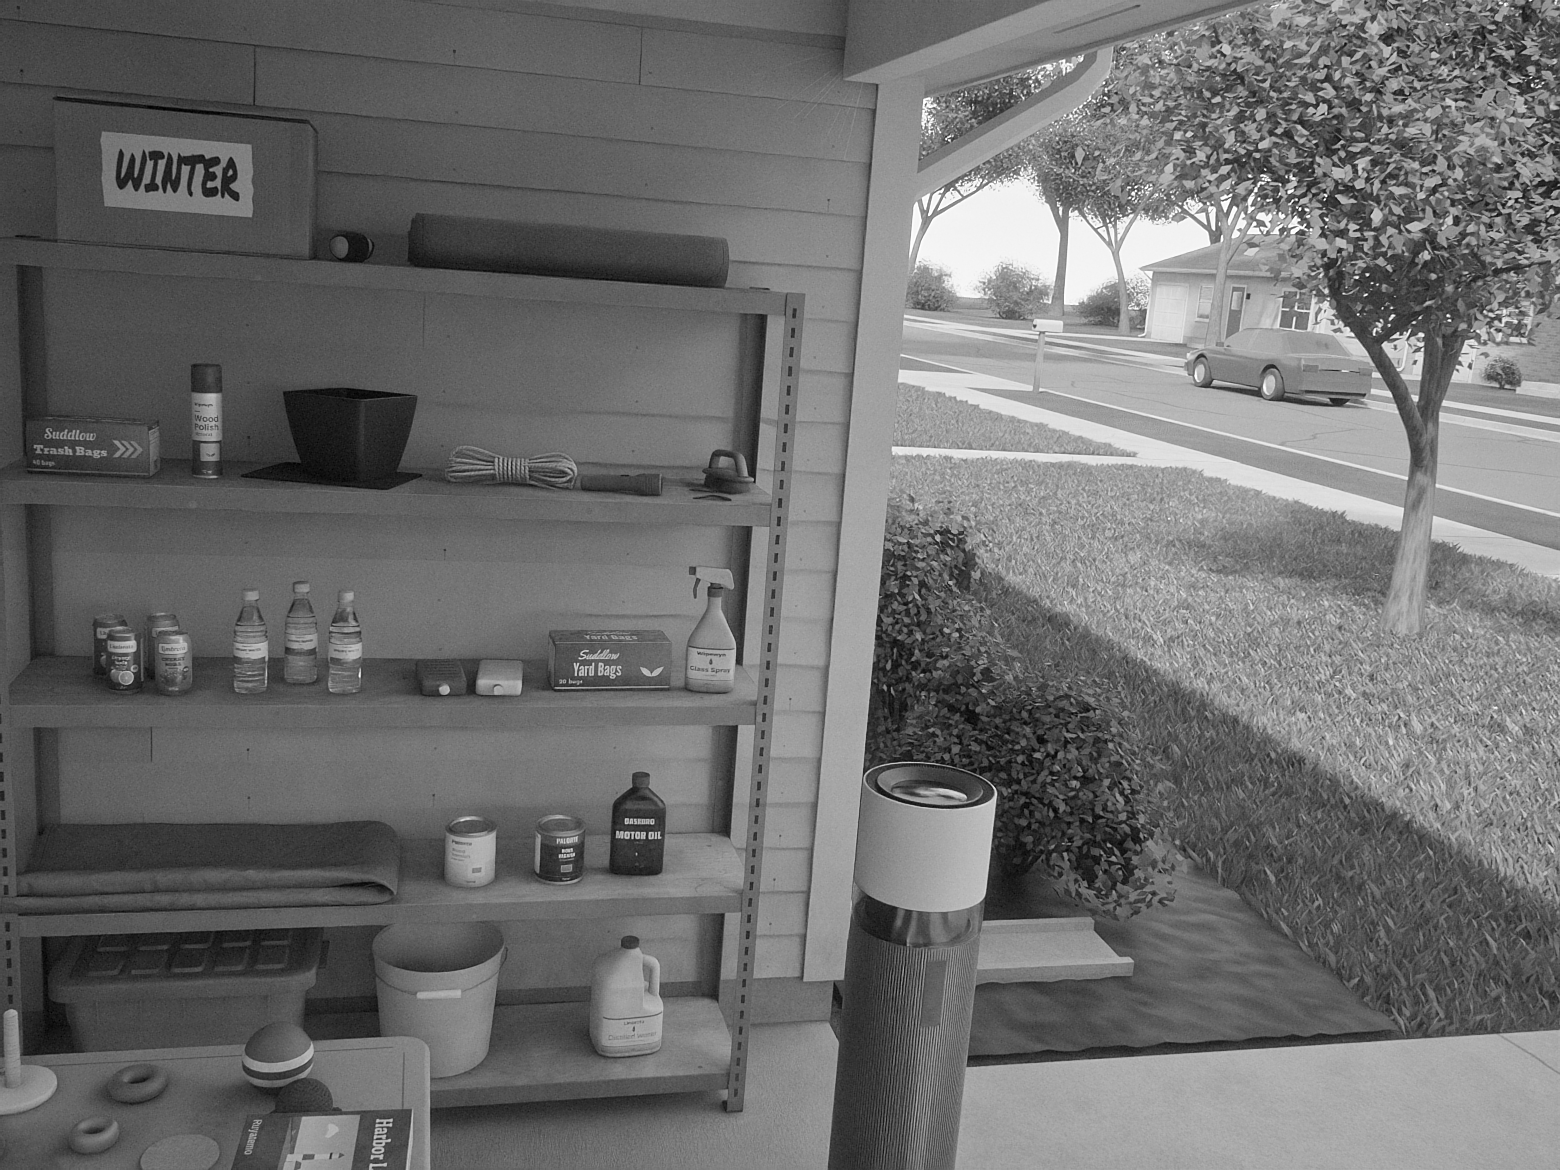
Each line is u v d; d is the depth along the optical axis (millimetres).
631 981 3201
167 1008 2910
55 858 2990
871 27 2927
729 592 3324
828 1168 2756
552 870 3091
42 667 2931
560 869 3091
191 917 2857
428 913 2967
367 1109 1885
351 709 2838
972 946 2592
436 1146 3032
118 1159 1748
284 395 2806
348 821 3216
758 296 2840
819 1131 3186
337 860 3063
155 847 3067
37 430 2670
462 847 3034
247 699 2829
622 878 3154
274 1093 1883
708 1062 3242
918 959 2545
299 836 3163
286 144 2596
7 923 2775
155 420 2789
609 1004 3198
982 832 2537
